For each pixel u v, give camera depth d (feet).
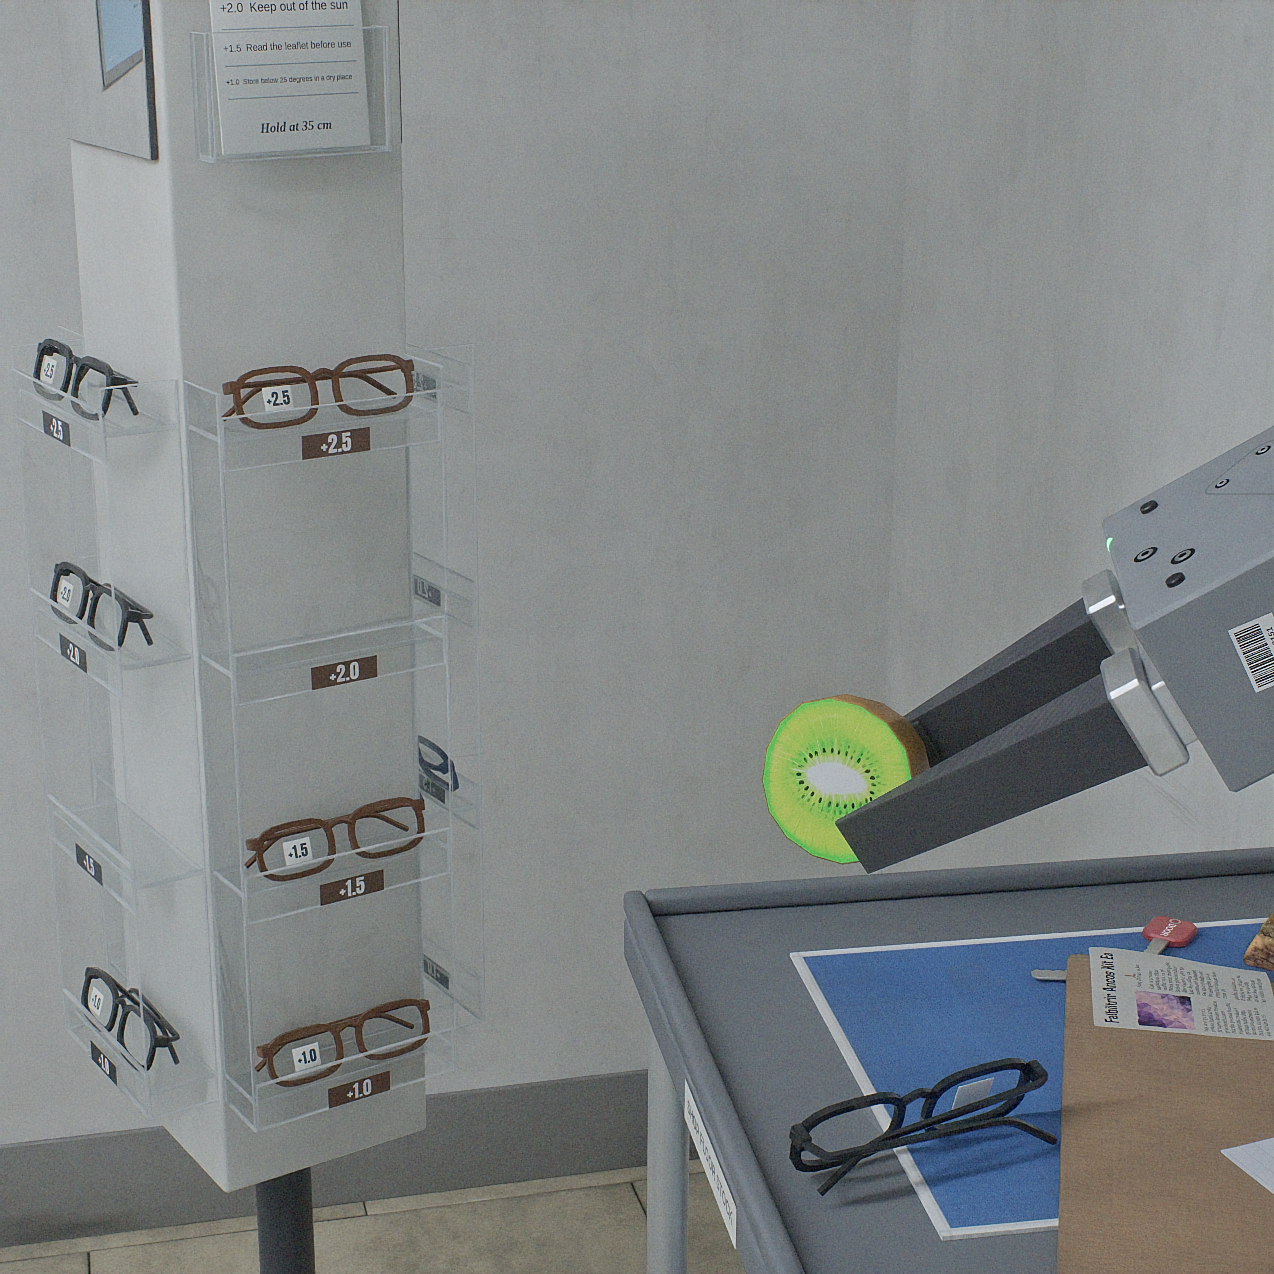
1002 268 7.259
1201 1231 3.337
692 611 8.327
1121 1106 3.668
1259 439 2.522
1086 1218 3.363
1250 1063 3.802
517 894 8.506
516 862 8.465
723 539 8.270
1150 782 6.500
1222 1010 3.973
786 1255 3.225
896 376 8.238
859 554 8.417
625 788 8.479
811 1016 3.994
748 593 8.358
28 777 7.920
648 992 4.140
